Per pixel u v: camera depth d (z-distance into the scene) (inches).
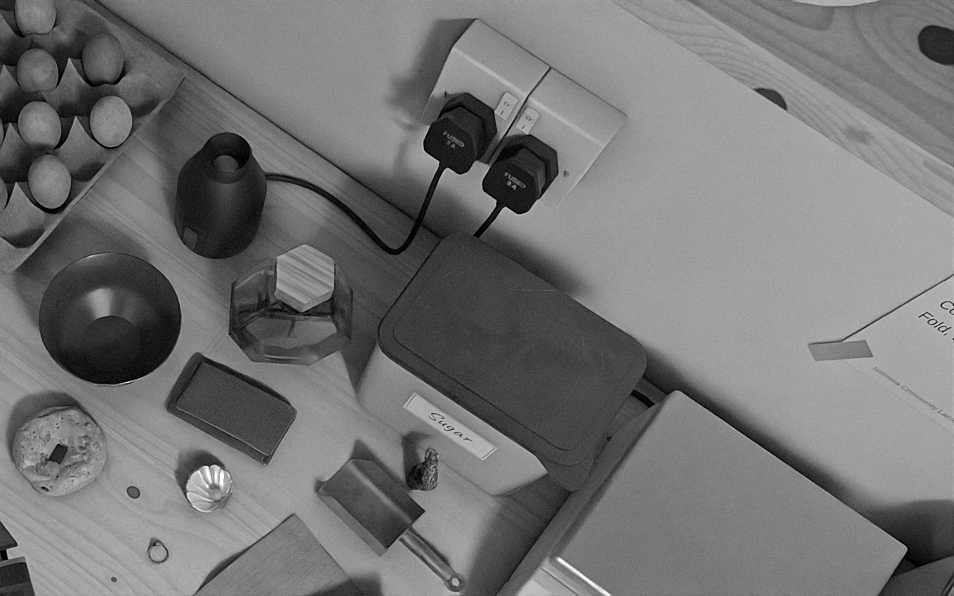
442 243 31.83
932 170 16.80
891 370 29.37
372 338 37.14
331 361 36.96
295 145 38.76
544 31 27.81
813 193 26.45
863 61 17.03
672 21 17.66
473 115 29.54
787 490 31.45
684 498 31.40
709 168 27.92
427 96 32.70
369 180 38.22
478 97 29.55
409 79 32.61
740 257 29.71
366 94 34.50
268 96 38.09
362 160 37.52
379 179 37.78
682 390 36.24
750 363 32.94
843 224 26.61
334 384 36.77
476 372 30.90
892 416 30.84
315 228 38.05
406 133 34.77
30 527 35.69
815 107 17.24
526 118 28.79
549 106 28.29
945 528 33.23
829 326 29.63
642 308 34.16
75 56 39.35
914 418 30.34
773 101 17.64
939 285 26.16
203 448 36.28
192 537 35.61
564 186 30.18
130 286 36.50
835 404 31.97
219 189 34.27
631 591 30.80
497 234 35.94
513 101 28.64
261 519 35.74
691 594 30.78
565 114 28.24
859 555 31.02
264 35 35.46
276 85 37.26
